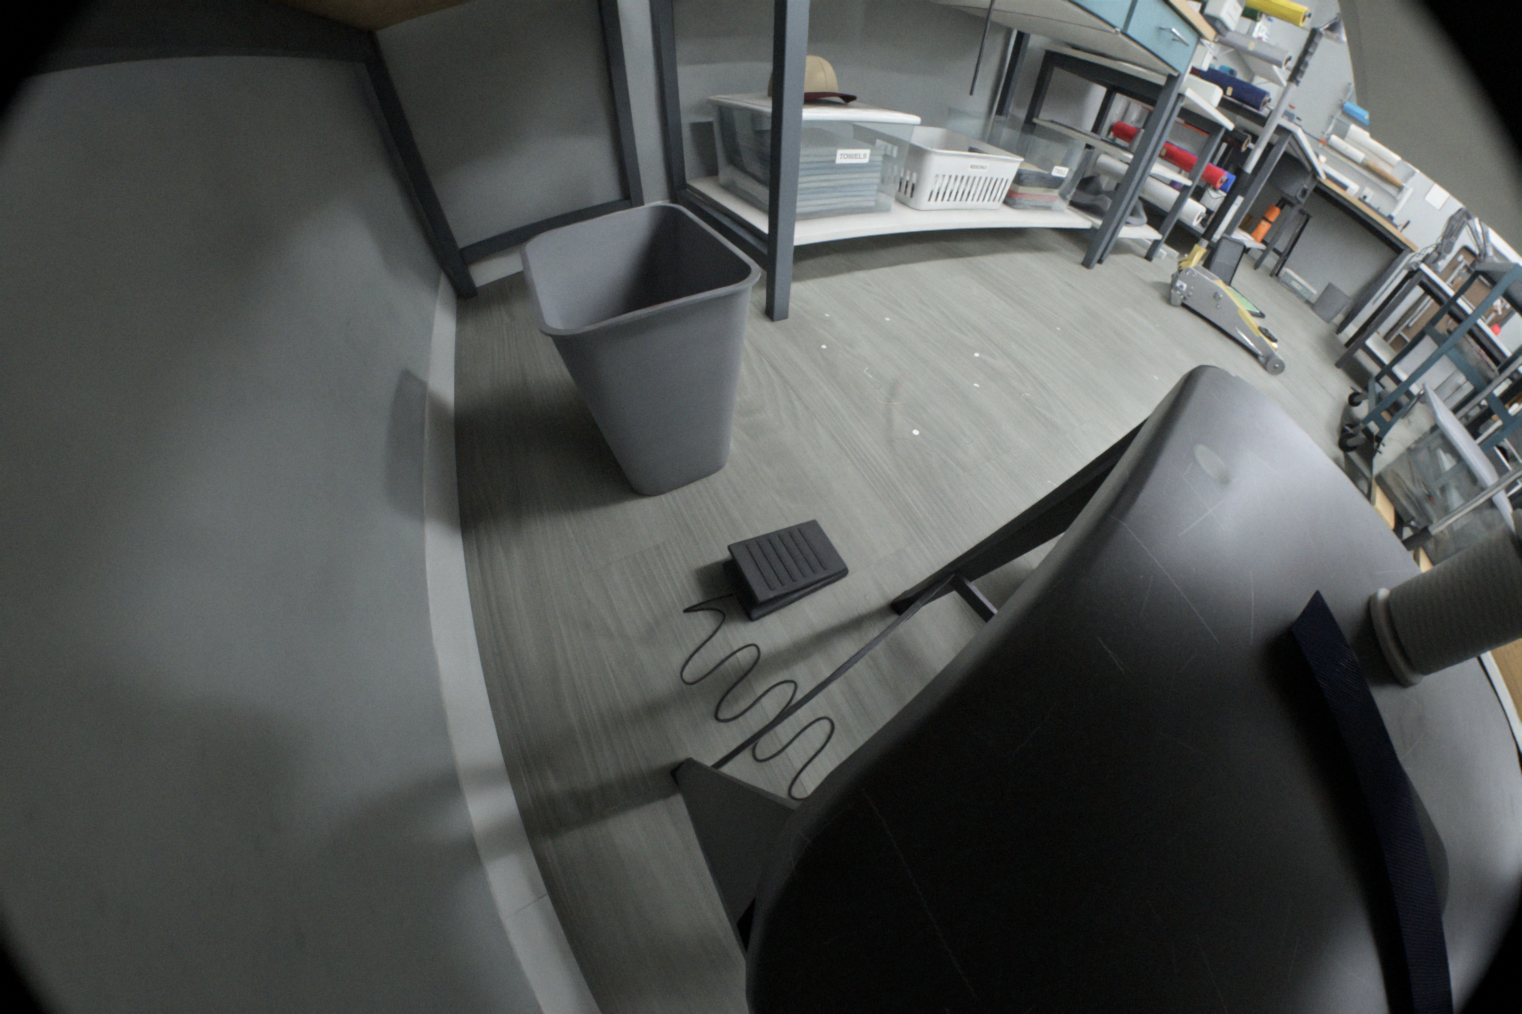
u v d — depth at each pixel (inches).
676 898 14.61
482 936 9.70
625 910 14.23
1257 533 2.88
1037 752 2.09
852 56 35.14
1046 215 41.27
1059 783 1.99
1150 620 2.48
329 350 14.24
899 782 2.08
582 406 29.29
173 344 5.83
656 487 24.15
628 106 31.15
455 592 20.16
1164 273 52.10
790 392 29.84
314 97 12.66
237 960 2.99
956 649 20.28
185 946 2.28
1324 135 41.06
